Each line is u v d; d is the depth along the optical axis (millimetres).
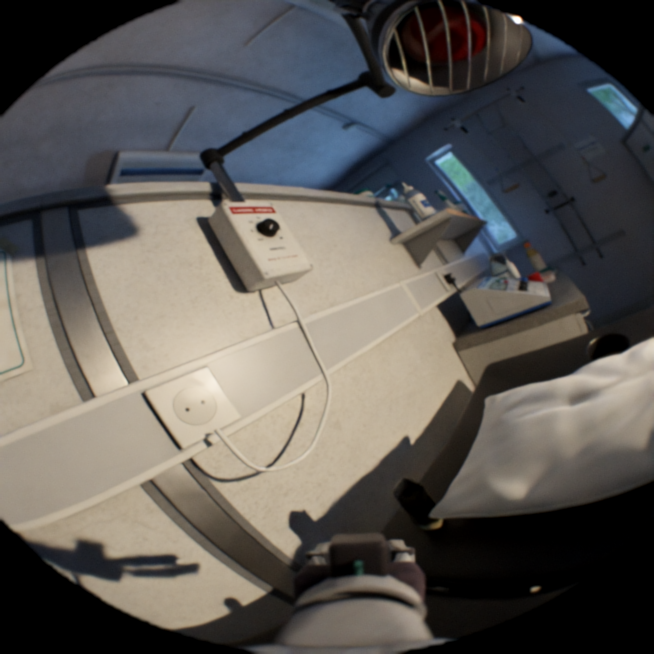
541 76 1125
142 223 398
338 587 57
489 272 1810
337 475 431
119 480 207
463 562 180
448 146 2033
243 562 259
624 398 192
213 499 299
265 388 372
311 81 1166
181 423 275
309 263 518
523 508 188
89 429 214
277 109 1338
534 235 1894
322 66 1051
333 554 80
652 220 1157
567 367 473
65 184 1035
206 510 280
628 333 411
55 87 356
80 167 1000
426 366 744
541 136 1495
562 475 183
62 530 142
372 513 431
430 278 889
